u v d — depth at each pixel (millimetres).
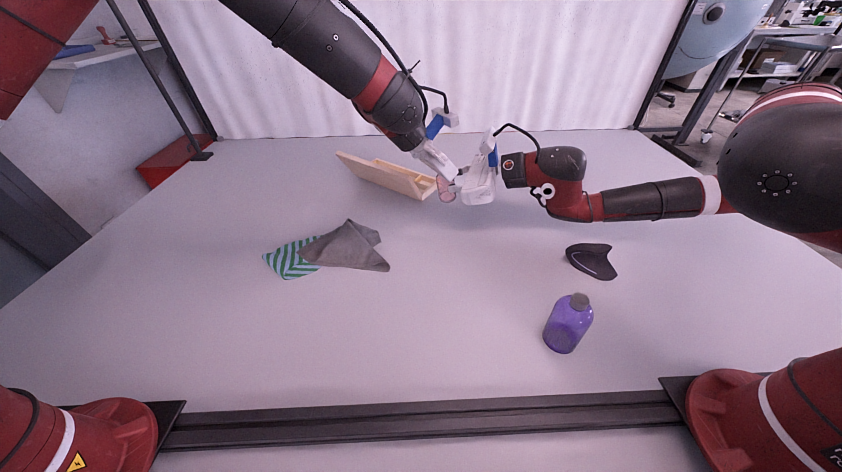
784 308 594
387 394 479
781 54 4163
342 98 1184
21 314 604
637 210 658
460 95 1190
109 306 616
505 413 426
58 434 316
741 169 301
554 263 696
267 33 341
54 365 522
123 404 420
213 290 646
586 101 1238
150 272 688
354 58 380
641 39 1091
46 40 329
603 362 515
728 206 601
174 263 710
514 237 768
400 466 407
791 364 338
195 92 1152
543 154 644
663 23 1060
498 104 1222
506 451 419
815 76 4733
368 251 725
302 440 408
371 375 502
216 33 1027
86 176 1293
